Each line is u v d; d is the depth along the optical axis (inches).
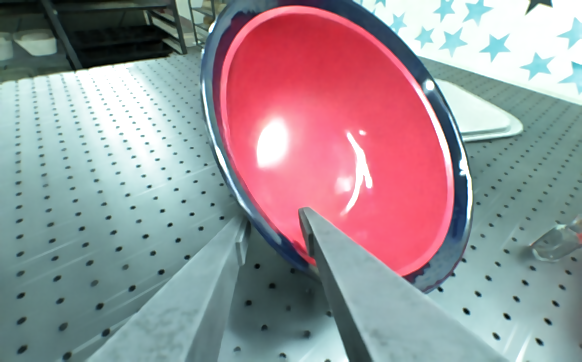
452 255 5.25
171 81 21.96
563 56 22.37
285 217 6.48
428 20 29.43
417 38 31.13
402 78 7.28
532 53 23.81
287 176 6.95
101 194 11.88
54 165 13.20
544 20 22.40
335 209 7.42
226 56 4.27
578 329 8.49
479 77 26.81
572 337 8.30
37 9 55.86
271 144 7.01
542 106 22.03
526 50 24.05
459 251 5.33
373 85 7.70
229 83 4.75
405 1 30.53
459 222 5.89
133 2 68.02
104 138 15.31
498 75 26.43
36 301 8.28
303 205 6.92
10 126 15.64
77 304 8.28
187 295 2.07
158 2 67.69
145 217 11.02
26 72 61.26
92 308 8.21
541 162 15.68
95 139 15.09
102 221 10.75
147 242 10.11
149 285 8.85
